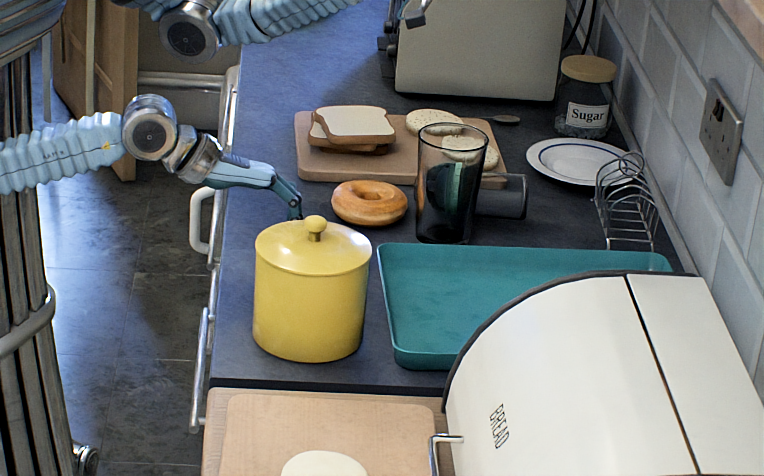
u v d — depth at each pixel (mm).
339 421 1657
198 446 3206
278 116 2430
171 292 3768
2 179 1873
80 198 4180
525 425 1480
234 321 1860
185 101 4617
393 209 2102
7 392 2186
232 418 1645
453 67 2519
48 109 4306
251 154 2294
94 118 1892
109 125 1871
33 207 2185
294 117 2431
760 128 1792
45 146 1865
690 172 2087
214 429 1655
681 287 1633
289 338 1777
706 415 1414
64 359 3458
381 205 2096
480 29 2492
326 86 2559
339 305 1765
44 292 2263
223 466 1566
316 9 2139
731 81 1915
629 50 2487
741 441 1379
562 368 1519
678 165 2148
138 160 4427
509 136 2436
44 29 2053
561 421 1448
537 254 2034
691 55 2105
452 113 2500
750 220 1819
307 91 2533
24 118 2122
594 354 1521
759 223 1779
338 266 1750
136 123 1866
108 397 3338
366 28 2830
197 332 3612
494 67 2522
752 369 1783
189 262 3911
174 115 1910
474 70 2523
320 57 2677
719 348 1525
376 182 2156
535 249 2032
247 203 2147
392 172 2234
